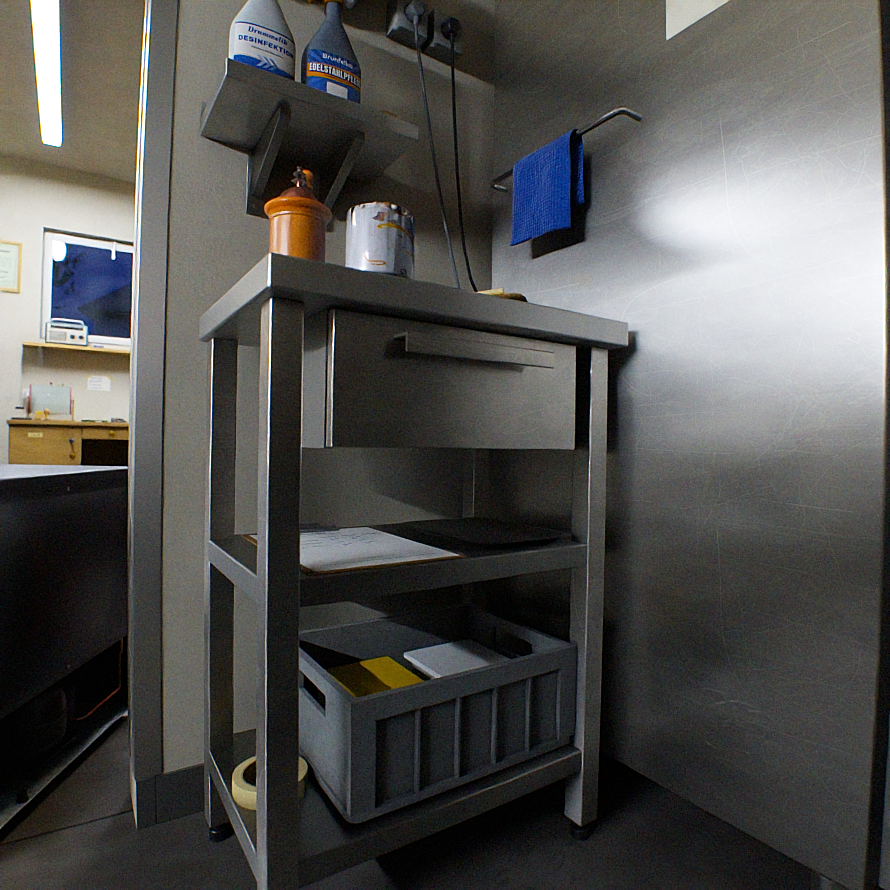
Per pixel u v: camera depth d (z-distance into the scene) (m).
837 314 0.690
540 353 0.813
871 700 0.651
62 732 1.087
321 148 1.023
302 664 0.860
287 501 0.647
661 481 0.900
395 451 1.202
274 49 0.897
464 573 0.788
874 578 0.653
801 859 0.708
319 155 1.049
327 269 0.637
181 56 0.960
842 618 0.680
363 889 0.818
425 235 1.238
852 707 0.667
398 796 0.758
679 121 0.877
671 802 1.034
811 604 0.710
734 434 0.801
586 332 0.867
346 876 0.843
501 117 1.249
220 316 0.794
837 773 0.678
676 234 0.882
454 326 0.787
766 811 0.748
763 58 0.765
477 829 0.958
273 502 0.638
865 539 0.661
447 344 0.725
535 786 0.867
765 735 0.754
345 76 0.966
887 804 0.634
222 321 0.785
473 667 0.974
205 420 0.993
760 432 0.770
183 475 0.974
